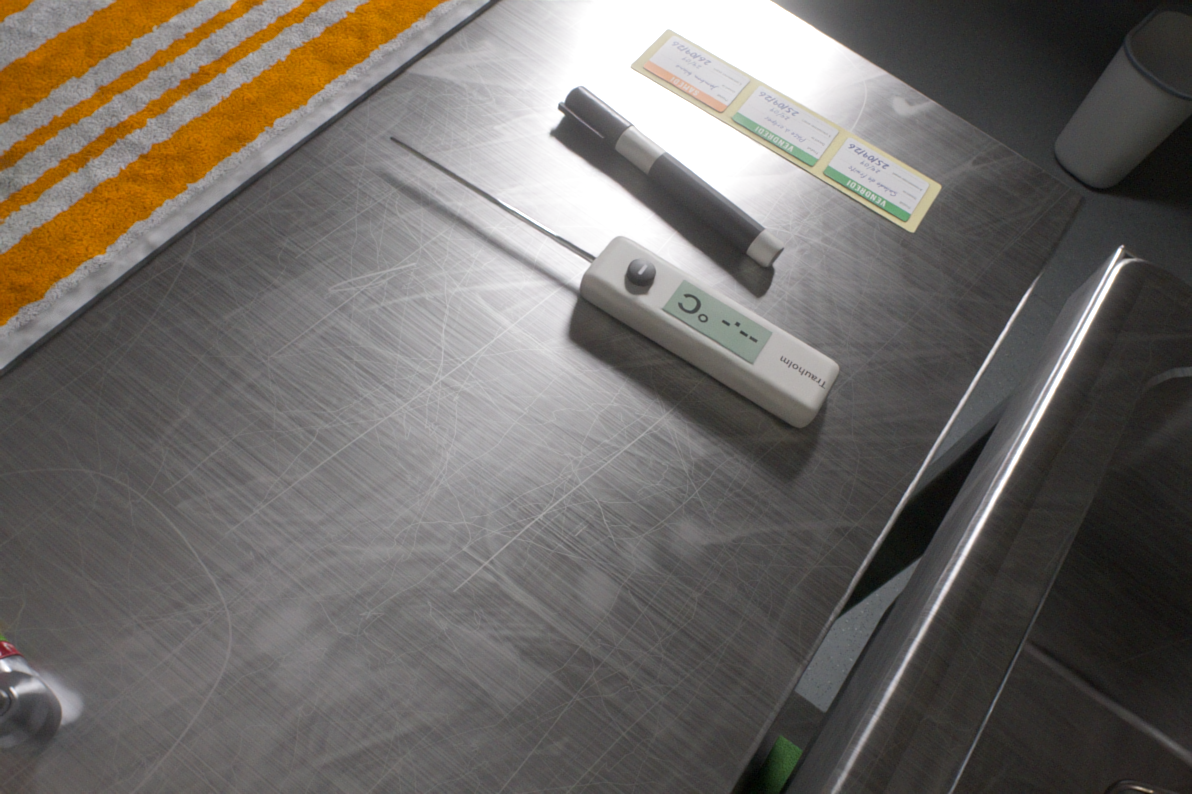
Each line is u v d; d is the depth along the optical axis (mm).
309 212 449
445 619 371
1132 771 656
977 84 1894
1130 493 545
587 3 549
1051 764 649
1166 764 663
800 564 408
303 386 407
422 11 517
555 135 497
